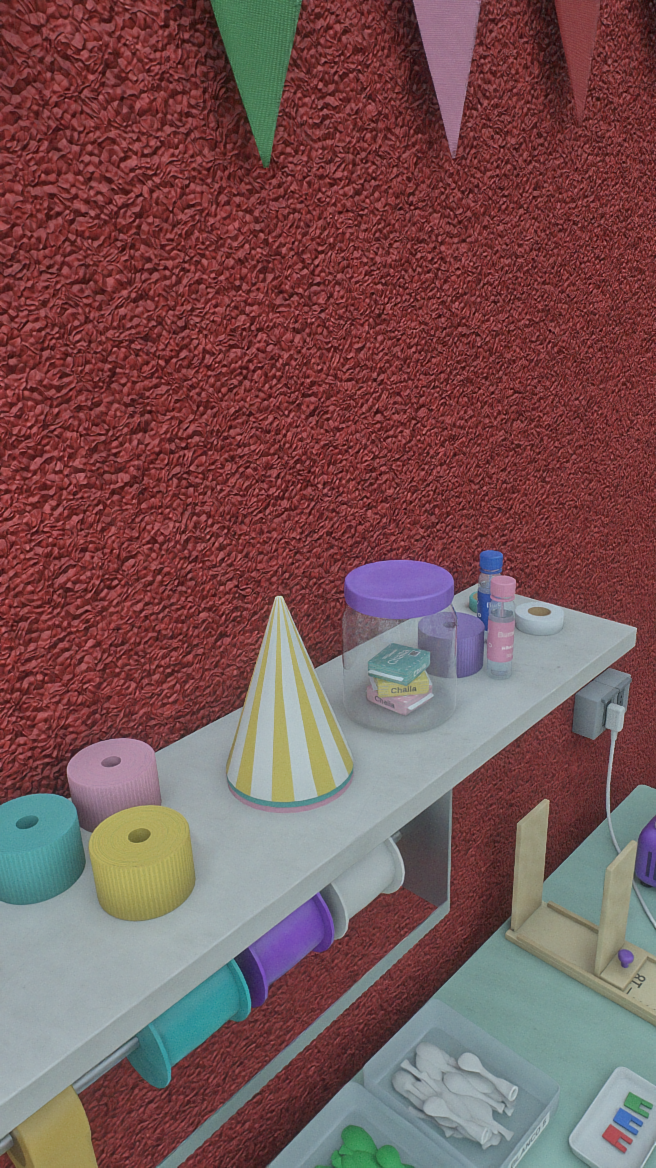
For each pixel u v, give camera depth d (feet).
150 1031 1.981
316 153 2.440
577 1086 3.582
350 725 2.641
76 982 1.762
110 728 2.405
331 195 2.521
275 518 2.680
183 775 2.429
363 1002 3.839
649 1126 3.405
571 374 3.823
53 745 2.278
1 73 1.774
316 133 2.422
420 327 2.970
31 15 1.789
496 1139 3.355
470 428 3.345
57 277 1.970
